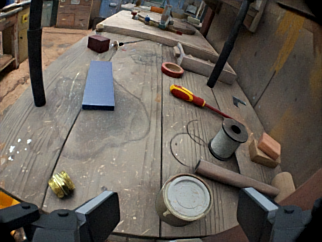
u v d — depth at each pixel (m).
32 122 0.294
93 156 0.289
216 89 0.620
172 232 0.221
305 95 0.358
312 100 0.326
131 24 0.889
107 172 0.275
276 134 0.470
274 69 0.519
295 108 0.399
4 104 1.200
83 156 0.283
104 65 0.527
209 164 0.307
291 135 0.398
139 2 1.470
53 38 2.560
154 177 0.293
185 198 0.231
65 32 2.878
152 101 0.455
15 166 0.212
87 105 0.361
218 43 1.080
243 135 0.335
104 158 0.293
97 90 0.410
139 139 0.349
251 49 0.686
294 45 0.402
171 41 0.839
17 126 0.271
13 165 0.212
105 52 0.610
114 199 0.088
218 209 0.268
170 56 0.739
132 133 0.356
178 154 0.346
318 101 0.301
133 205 0.243
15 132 0.259
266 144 0.359
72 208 0.207
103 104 0.374
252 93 0.652
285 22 0.434
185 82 0.587
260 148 0.372
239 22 0.445
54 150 0.270
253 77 0.657
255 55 0.652
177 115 0.439
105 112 0.379
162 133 0.381
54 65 0.466
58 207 0.199
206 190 0.244
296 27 0.377
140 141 0.346
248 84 0.691
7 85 1.378
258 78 0.620
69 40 2.598
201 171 0.303
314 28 0.286
